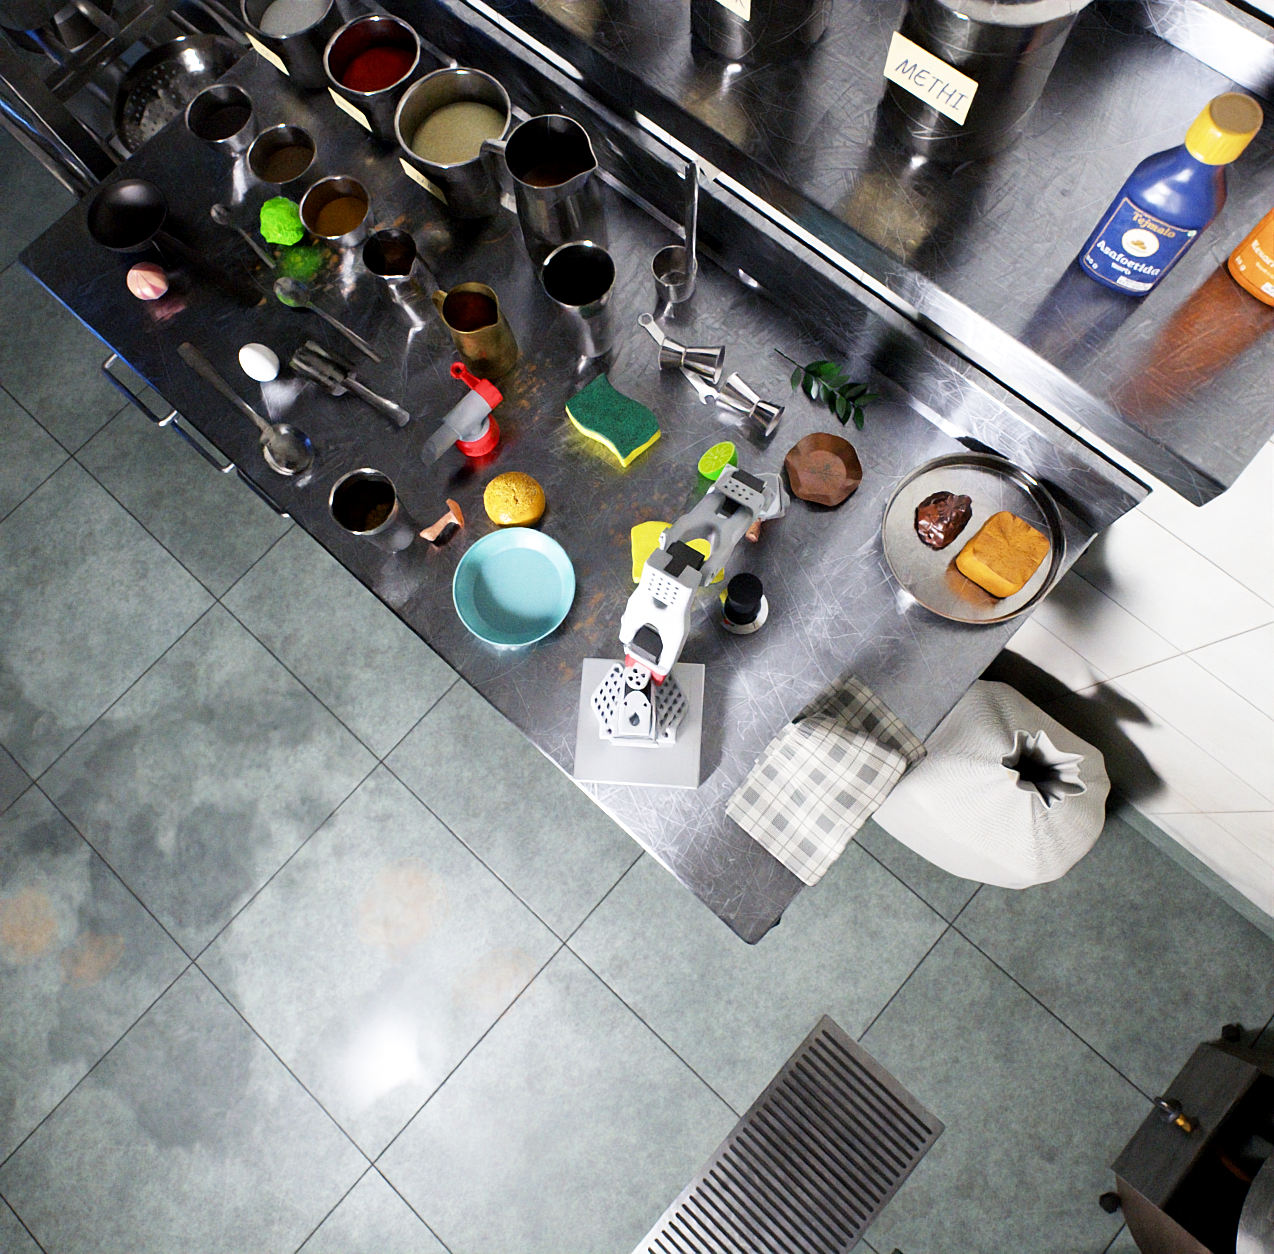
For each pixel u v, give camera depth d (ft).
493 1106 5.479
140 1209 5.459
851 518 3.334
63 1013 5.765
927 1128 5.306
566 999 5.602
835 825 2.956
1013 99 1.596
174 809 6.043
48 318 7.052
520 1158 5.400
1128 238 1.533
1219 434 1.580
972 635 3.201
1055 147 1.742
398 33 3.727
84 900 5.932
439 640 3.316
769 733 3.160
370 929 5.776
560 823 5.866
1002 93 1.574
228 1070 5.621
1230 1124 5.218
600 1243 5.265
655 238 3.677
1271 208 1.682
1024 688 5.132
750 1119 5.375
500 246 3.713
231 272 3.762
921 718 3.141
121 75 5.847
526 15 1.945
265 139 3.782
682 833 3.095
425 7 3.744
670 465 3.430
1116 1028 5.375
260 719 6.159
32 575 6.524
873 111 1.787
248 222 3.817
